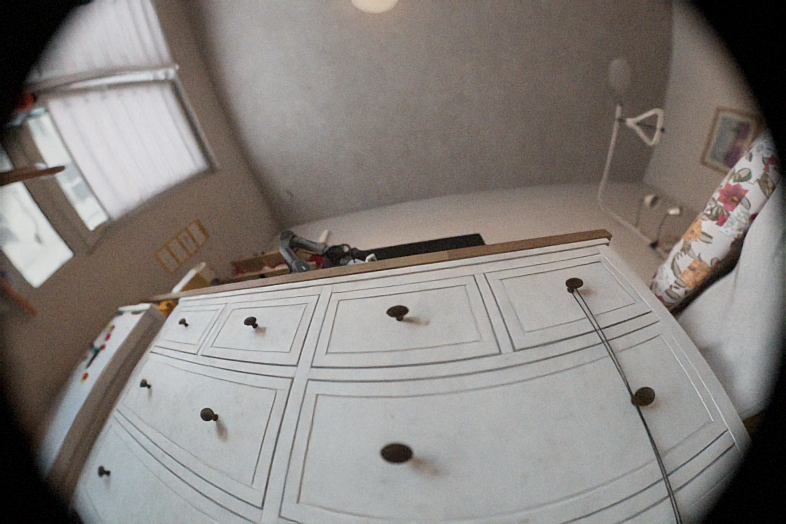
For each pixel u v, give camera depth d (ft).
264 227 6.834
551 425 0.619
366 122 5.263
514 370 0.865
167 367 1.275
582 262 1.225
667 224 3.127
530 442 0.601
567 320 0.959
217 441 0.794
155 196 3.137
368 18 3.315
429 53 3.904
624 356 0.678
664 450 0.294
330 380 1.063
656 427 0.379
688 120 2.302
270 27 3.247
